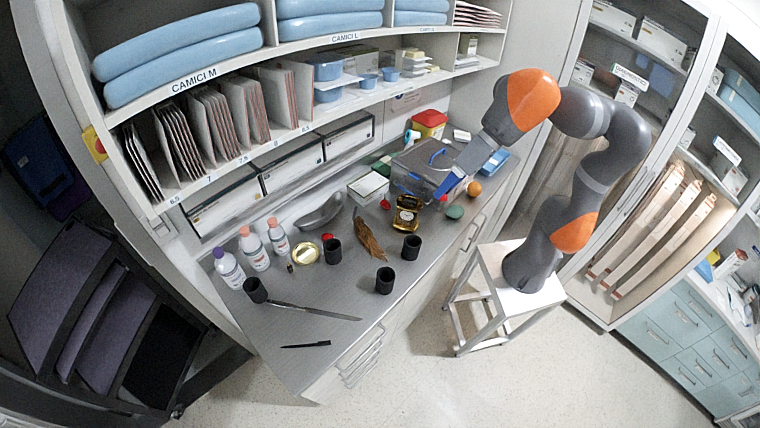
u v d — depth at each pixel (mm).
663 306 1015
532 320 1225
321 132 887
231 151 460
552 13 804
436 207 1067
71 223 802
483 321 1658
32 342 396
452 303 1612
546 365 1403
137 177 361
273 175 804
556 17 803
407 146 1297
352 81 595
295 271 883
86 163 384
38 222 1087
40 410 363
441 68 900
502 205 1688
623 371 1249
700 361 759
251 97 420
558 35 853
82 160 372
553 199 830
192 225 732
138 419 1031
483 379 1391
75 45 155
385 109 1147
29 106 1004
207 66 340
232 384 1331
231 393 1292
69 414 528
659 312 1050
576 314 1634
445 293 1810
